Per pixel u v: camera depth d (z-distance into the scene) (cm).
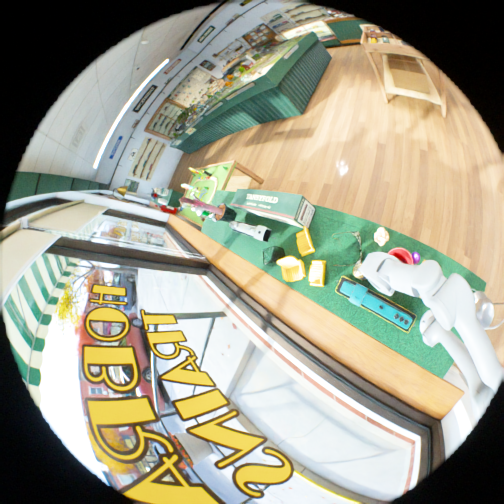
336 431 88.1
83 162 168.8
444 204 61.0
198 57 256.9
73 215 68.0
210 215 131.0
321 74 126.2
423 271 20.0
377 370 46.6
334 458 75.4
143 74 140.1
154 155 443.7
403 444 23.0
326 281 68.1
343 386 52.7
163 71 228.8
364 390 46.3
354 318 57.9
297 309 75.6
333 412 96.7
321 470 75.3
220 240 122.8
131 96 195.8
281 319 80.5
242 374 169.8
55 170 69.5
